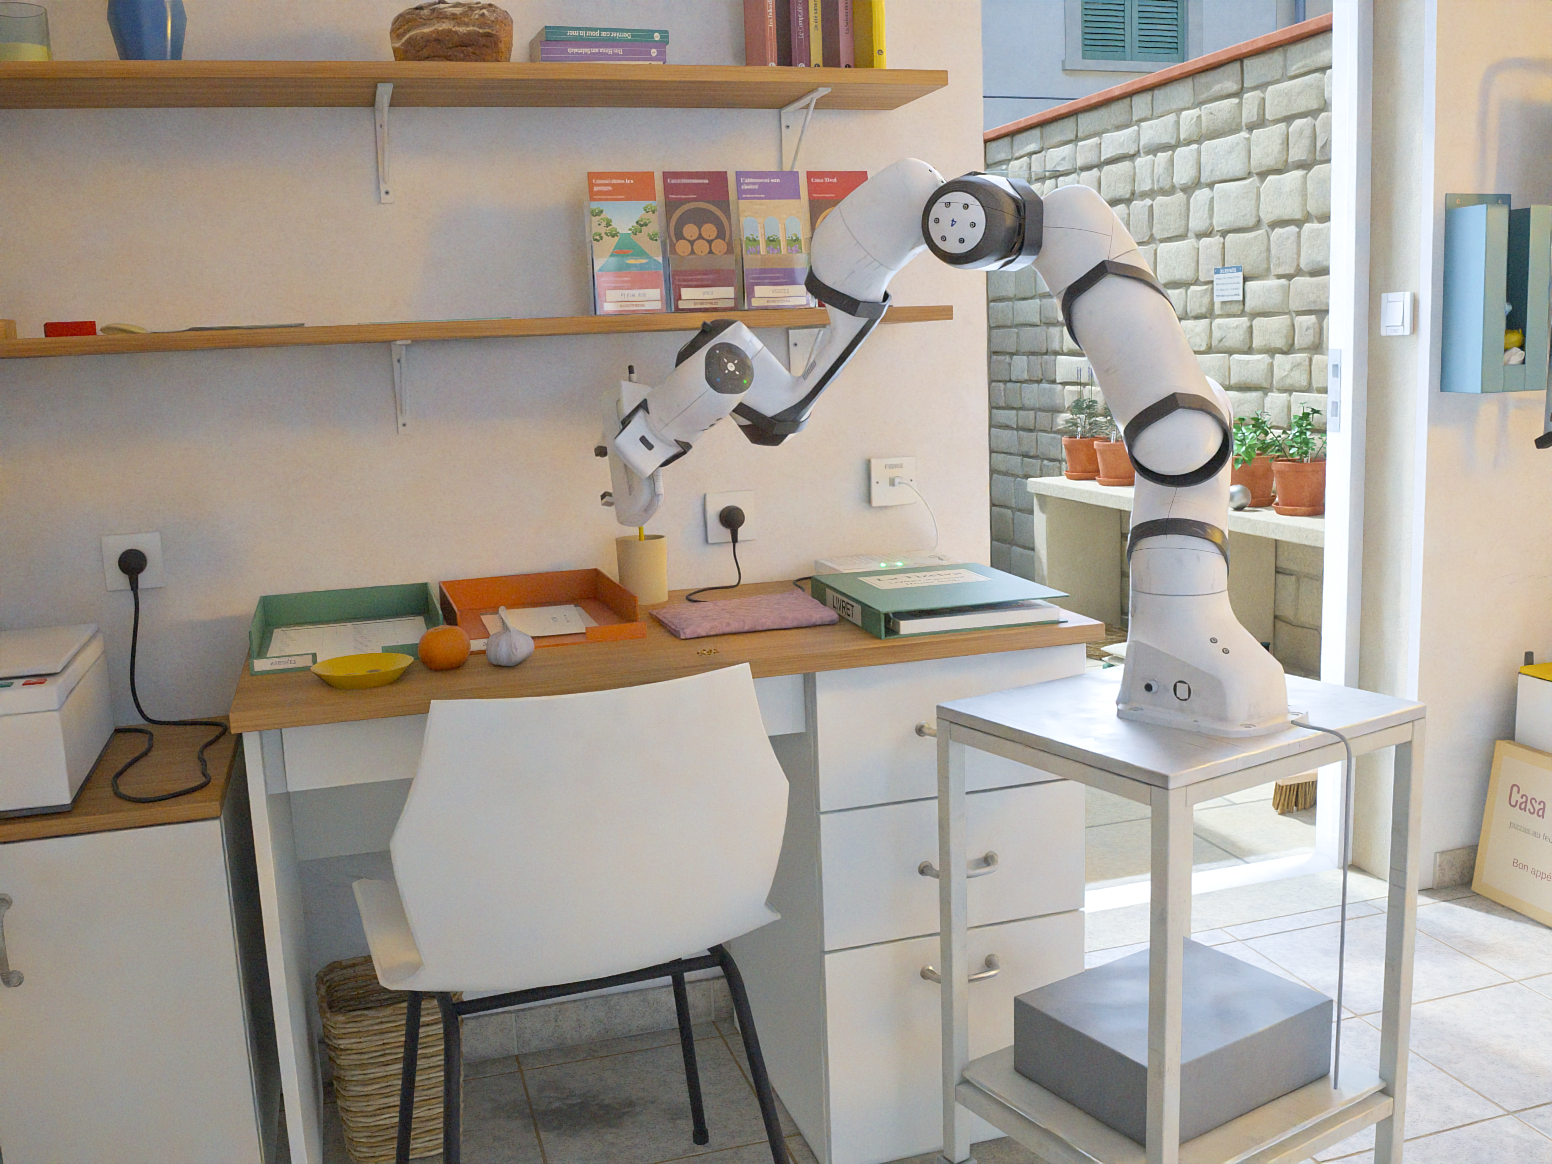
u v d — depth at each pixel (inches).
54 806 64.96
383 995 84.27
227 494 81.74
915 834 74.36
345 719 63.80
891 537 94.19
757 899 62.11
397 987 58.48
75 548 79.75
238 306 80.41
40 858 64.51
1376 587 112.44
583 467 87.56
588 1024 92.55
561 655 71.60
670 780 57.68
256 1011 74.30
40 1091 65.99
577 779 56.02
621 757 56.41
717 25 85.93
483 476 85.87
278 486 82.50
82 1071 66.43
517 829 55.92
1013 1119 67.01
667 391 70.70
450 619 77.90
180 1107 68.04
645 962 60.72
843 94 83.37
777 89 80.93
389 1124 78.54
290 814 81.68
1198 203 179.54
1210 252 177.86
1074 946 78.28
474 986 58.74
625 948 59.45
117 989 66.37
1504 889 107.72
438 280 83.41
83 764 68.84
